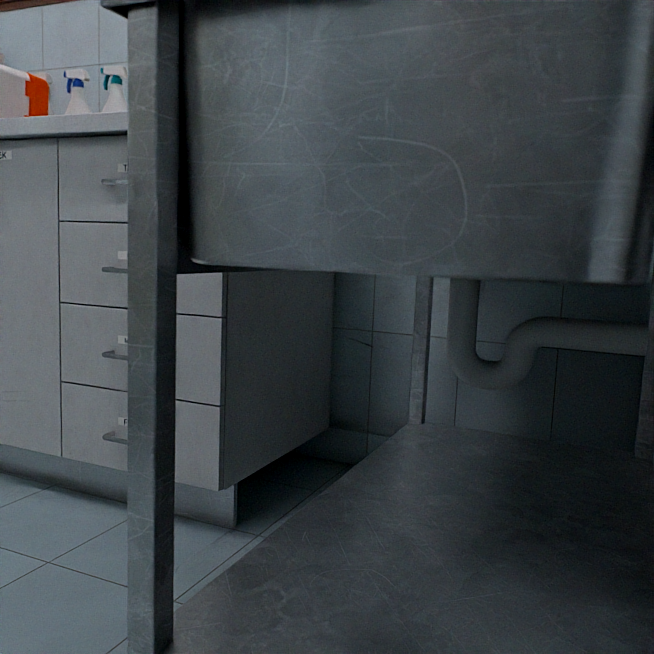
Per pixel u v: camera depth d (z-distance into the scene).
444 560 0.922
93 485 1.620
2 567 1.247
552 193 0.510
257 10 0.590
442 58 0.529
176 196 0.652
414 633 0.744
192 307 1.374
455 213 0.543
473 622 0.771
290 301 1.626
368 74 0.556
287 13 0.578
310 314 1.741
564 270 0.514
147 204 0.628
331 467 1.882
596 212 0.500
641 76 0.480
